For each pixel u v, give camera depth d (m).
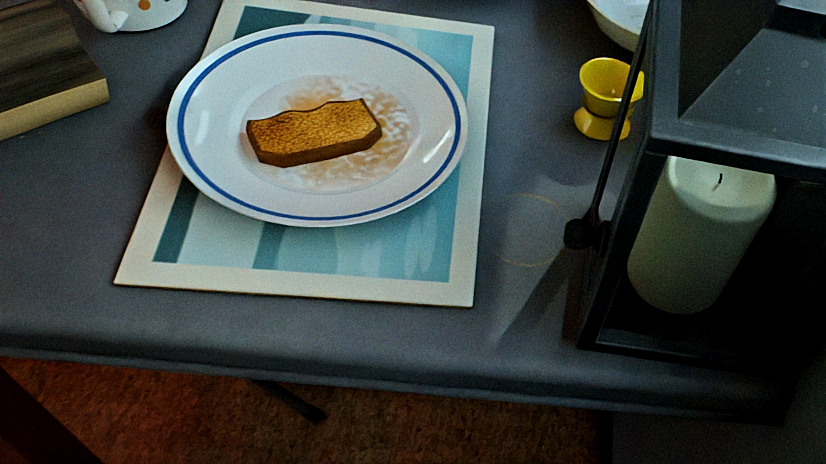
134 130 0.534
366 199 0.520
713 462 0.690
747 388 0.521
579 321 0.513
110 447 1.112
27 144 0.510
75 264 0.471
